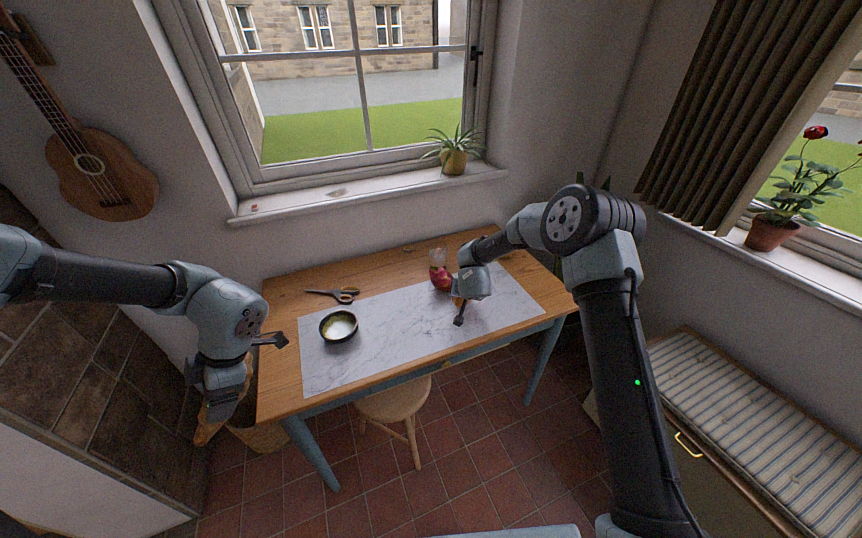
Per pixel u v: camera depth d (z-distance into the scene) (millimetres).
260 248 1116
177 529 1152
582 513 1168
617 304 377
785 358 1045
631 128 1338
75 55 689
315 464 1017
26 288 270
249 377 580
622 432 333
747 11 872
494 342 1015
